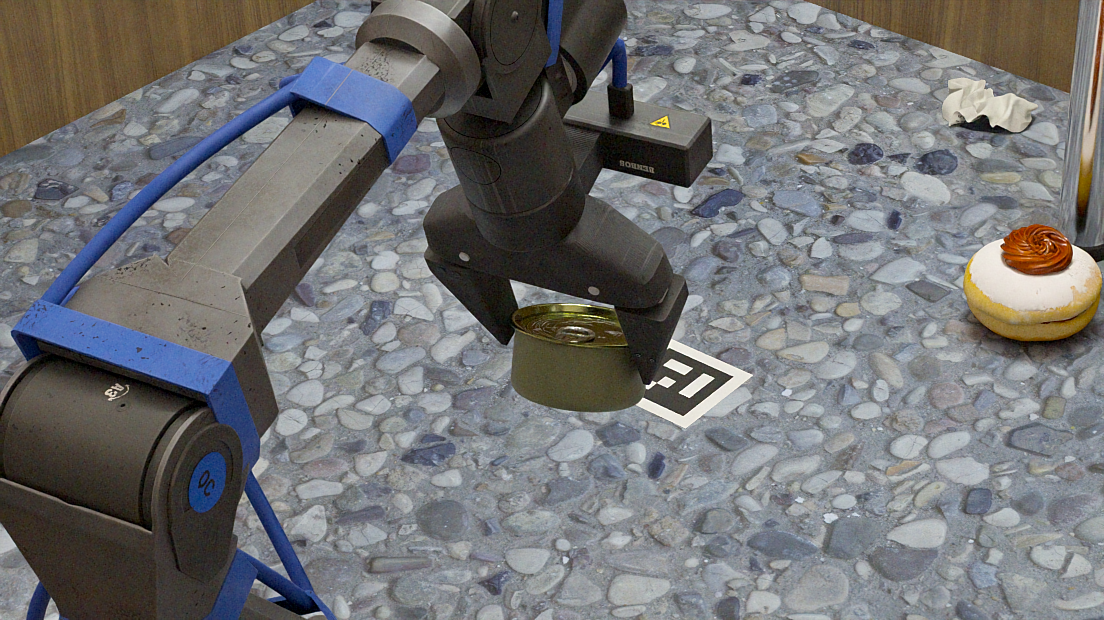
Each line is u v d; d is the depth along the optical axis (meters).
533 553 1.414
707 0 2.008
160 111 1.890
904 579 1.380
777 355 1.572
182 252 0.903
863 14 1.960
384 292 1.657
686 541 1.417
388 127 0.956
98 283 0.897
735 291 1.638
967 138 1.797
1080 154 1.601
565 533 1.429
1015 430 1.493
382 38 0.988
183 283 0.888
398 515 1.450
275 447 1.513
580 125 1.165
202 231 0.911
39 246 1.729
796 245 1.683
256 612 0.949
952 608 1.357
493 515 1.446
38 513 0.866
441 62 0.984
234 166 1.812
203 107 1.892
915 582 1.377
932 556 1.396
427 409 1.540
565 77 1.096
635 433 1.508
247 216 0.914
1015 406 1.514
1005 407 1.513
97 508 0.854
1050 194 1.725
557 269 1.142
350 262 1.691
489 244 1.152
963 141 1.793
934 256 1.663
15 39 1.808
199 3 1.939
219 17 1.962
